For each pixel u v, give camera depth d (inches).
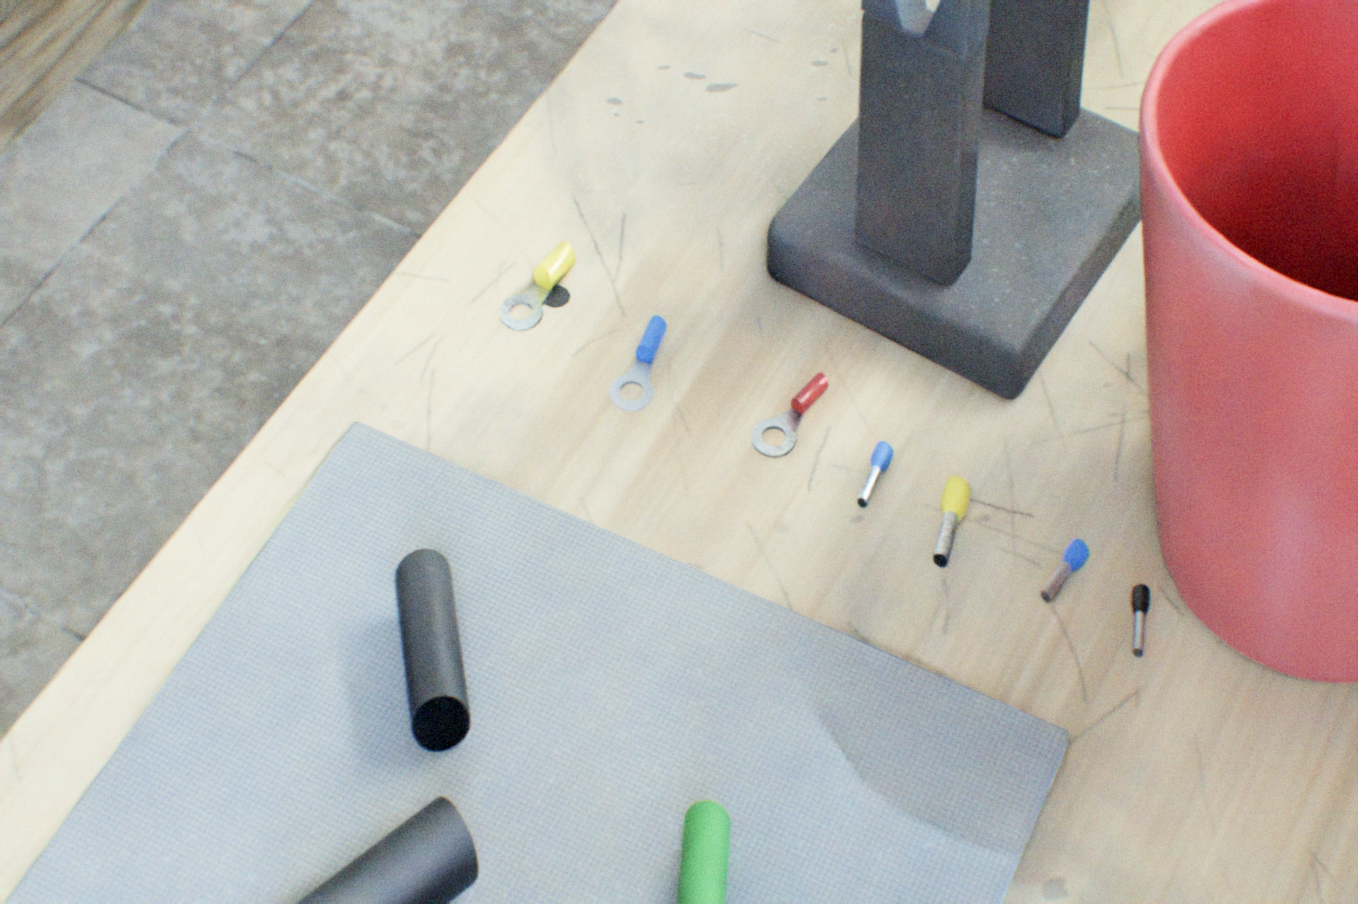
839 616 25.87
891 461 27.27
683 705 24.84
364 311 28.76
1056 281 28.07
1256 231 26.43
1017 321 27.64
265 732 24.61
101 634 25.70
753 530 26.62
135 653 25.54
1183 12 32.36
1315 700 25.18
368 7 98.61
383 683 25.01
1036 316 27.73
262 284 88.43
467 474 26.83
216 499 26.89
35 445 83.41
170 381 85.34
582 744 24.53
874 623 25.81
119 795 24.13
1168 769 24.63
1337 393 22.97
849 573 26.24
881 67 27.21
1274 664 25.24
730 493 26.96
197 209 90.96
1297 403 23.22
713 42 31.94
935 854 23.71
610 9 98.57
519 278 29.12
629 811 24.02
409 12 98.42
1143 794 24.43
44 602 79.06
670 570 25.97
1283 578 24.50
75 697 25.17
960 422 27.65
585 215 29.82
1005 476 27.13
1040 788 24.21
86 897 23.38
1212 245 23.07
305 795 24.13
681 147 30.62
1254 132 25.96
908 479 27.10
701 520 26.71
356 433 27.21
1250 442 23.80
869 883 23.50
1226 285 23.09
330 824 23.91
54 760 24.67
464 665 25.16
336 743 24.53
